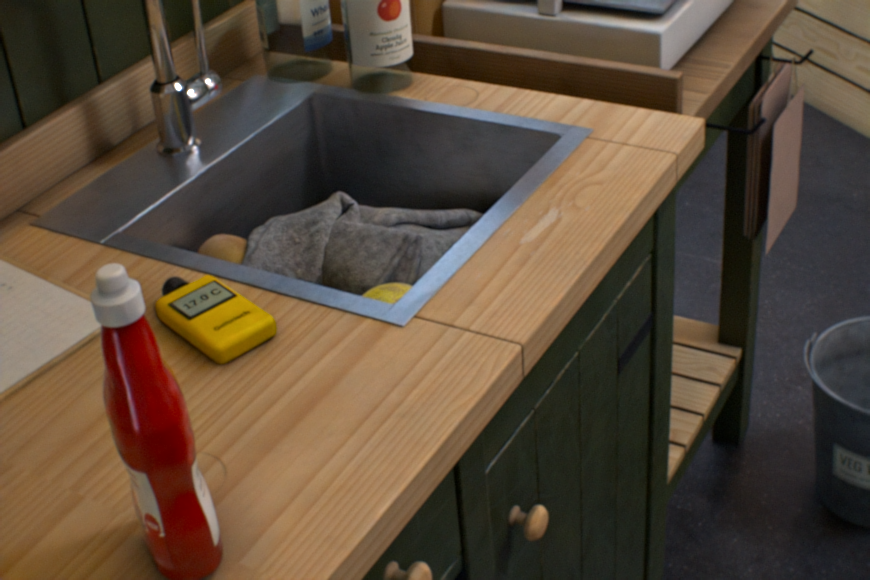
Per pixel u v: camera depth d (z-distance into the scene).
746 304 2.021
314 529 0.826
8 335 1.056
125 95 1.379
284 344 1.017
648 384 1.438
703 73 1.529
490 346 0.989
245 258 1.246
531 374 1.111
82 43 1.332
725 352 2.065
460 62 1.502
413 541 0.964
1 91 1.244
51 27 1.286
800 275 2.631
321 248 1.241
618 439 1.381
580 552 1.349
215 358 0.994
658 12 1.474
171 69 1.303
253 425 0.929
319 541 0.816
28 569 0.811
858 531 1.964
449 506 1.010
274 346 1.016
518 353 0.985
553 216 1.156
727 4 1.676
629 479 1.453
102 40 1.358
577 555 1.342
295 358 0.999
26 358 1.023
